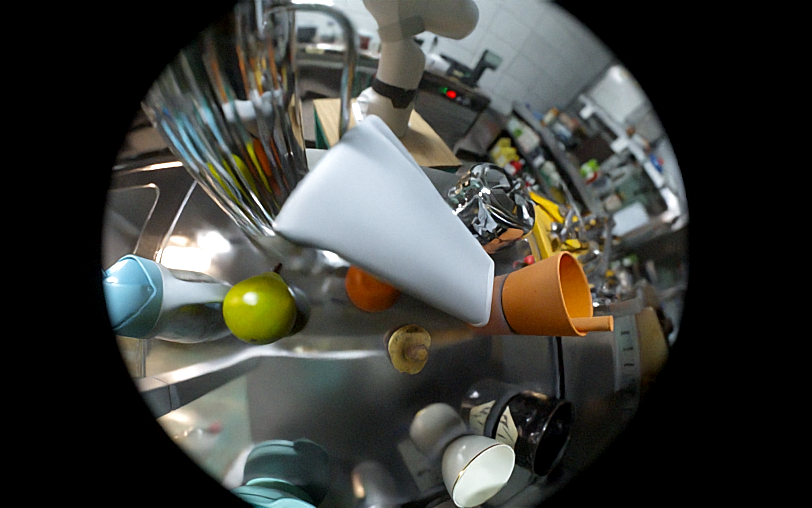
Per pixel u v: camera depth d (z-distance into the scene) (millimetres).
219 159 78
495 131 1479
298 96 102
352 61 68
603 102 576
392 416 150
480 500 73
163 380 77
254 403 115
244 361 130
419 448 138
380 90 325
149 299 55
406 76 289
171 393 76
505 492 111
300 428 119
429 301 128
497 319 238
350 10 638
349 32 53
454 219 156
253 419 106
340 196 89
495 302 249
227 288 121
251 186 113
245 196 118
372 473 112
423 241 129
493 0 491
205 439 70
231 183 99
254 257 175
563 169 1388
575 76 852
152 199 170
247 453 84
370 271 97
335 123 402
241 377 122
